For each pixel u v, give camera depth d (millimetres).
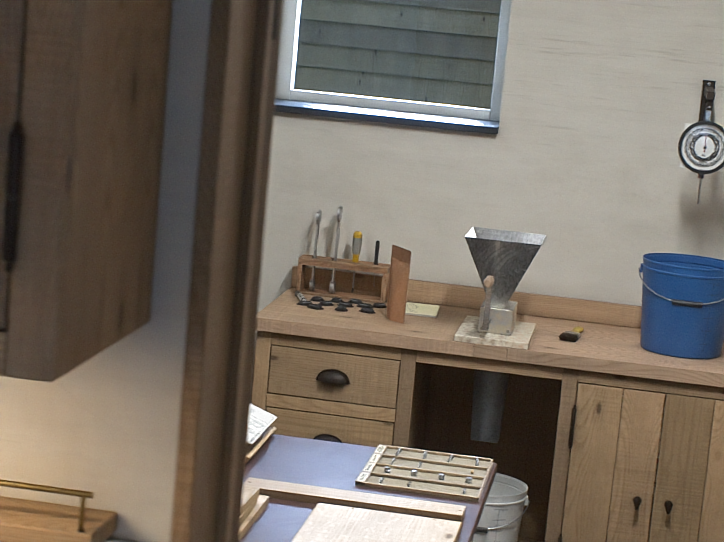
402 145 6185
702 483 5581
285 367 5734
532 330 5811
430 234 6213
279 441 4741
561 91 6076
